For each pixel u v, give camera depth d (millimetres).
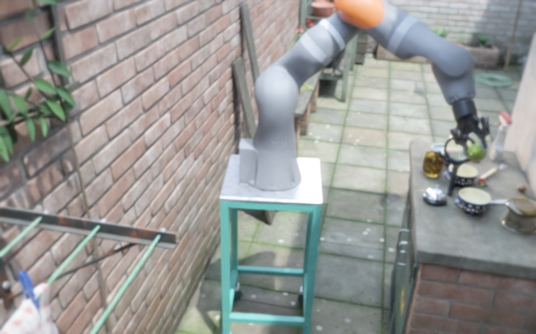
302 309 2632
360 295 2742
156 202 2028
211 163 2731
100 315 1679
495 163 2213
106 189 1610
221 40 2614
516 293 1672
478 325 1759
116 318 1815
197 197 2551
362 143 4445
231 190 2024
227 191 2016
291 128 1951
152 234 1011
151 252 2045
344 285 2809
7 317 1212
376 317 2602
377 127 4765
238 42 2938
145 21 1734
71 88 1307
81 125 1426
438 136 4623
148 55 1785
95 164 1527
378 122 4872
